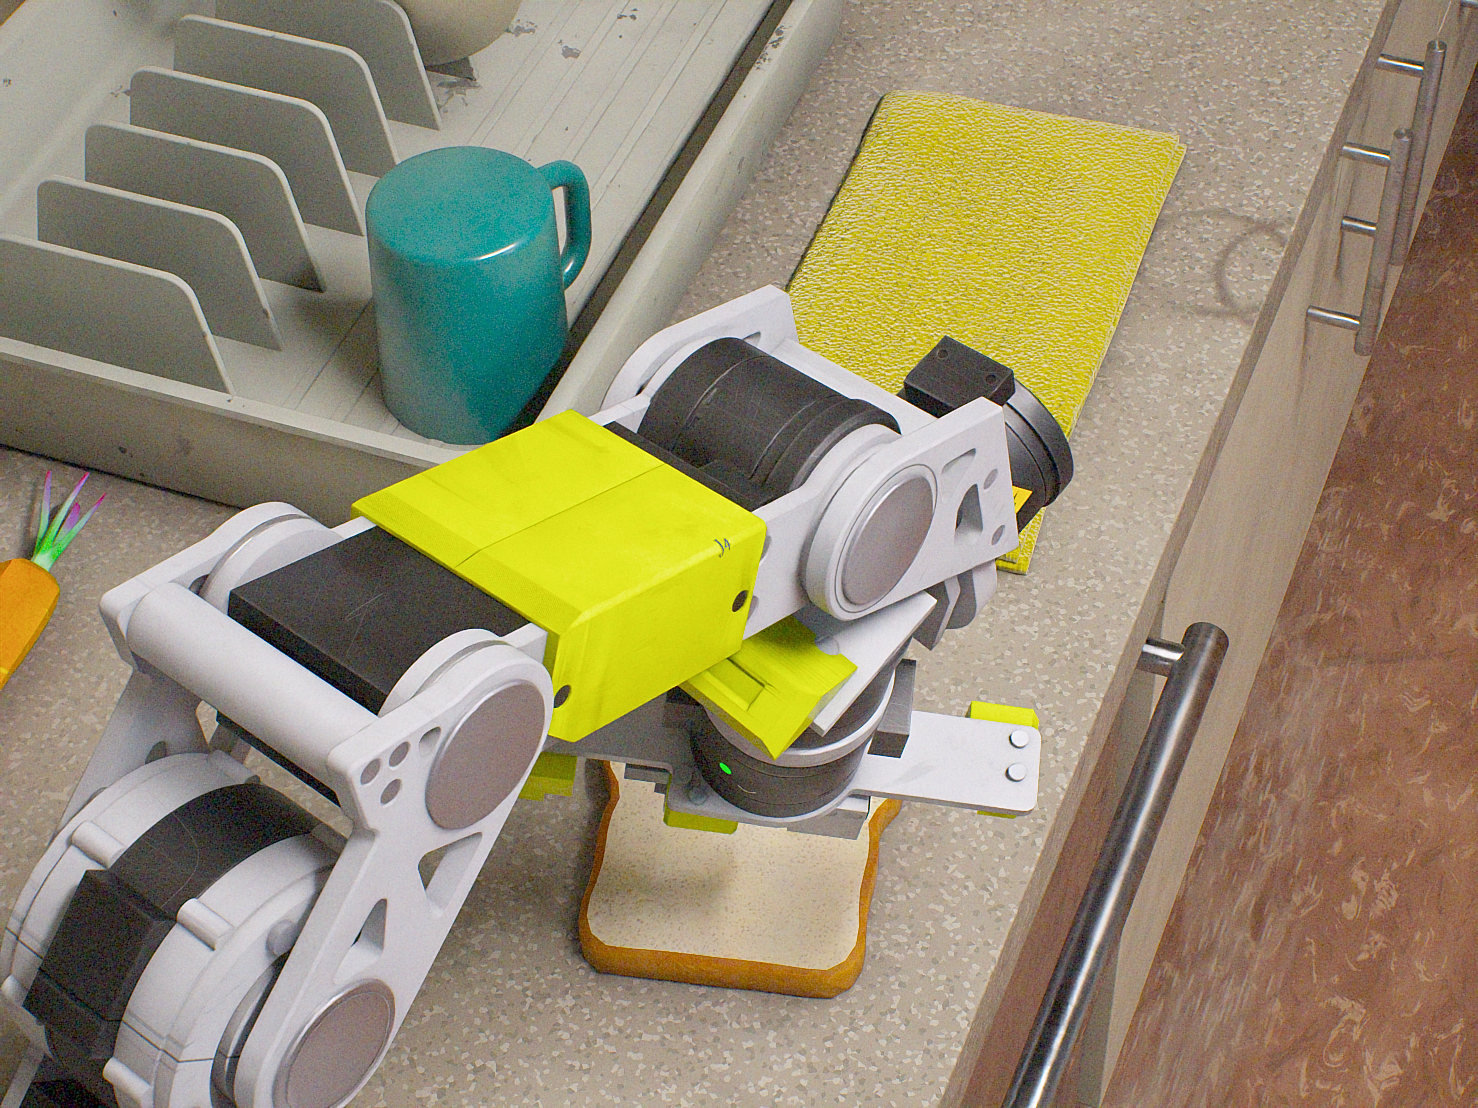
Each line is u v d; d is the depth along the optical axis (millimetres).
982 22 1403
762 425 739
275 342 1221
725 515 706
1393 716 2294
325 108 1288
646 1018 1000
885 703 844
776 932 1008
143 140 1225
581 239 1223
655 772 903
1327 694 2311
